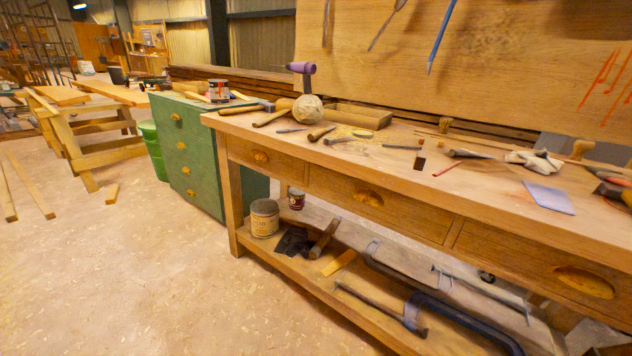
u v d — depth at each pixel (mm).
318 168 770
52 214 1584
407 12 926
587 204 500
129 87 6767
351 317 946
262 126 895
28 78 6020
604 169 654
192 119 1331
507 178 598
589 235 401
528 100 804
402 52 984
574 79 725
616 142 716
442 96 953
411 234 649
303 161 799
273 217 1191
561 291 485
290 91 3376
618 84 676
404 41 966
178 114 1410
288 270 1108
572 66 718
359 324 931
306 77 1137
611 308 445
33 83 5550
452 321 888
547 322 908
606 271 431
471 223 546
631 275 413
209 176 1442
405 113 2504
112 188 1903
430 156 709
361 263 1121
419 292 967
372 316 889
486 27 805
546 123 797
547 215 451
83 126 2557
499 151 797
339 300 942
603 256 396
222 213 1523
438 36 848
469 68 871
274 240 1226
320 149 705
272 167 908
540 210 466
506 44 790
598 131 731
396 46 990
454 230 575
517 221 454
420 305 908
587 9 664
